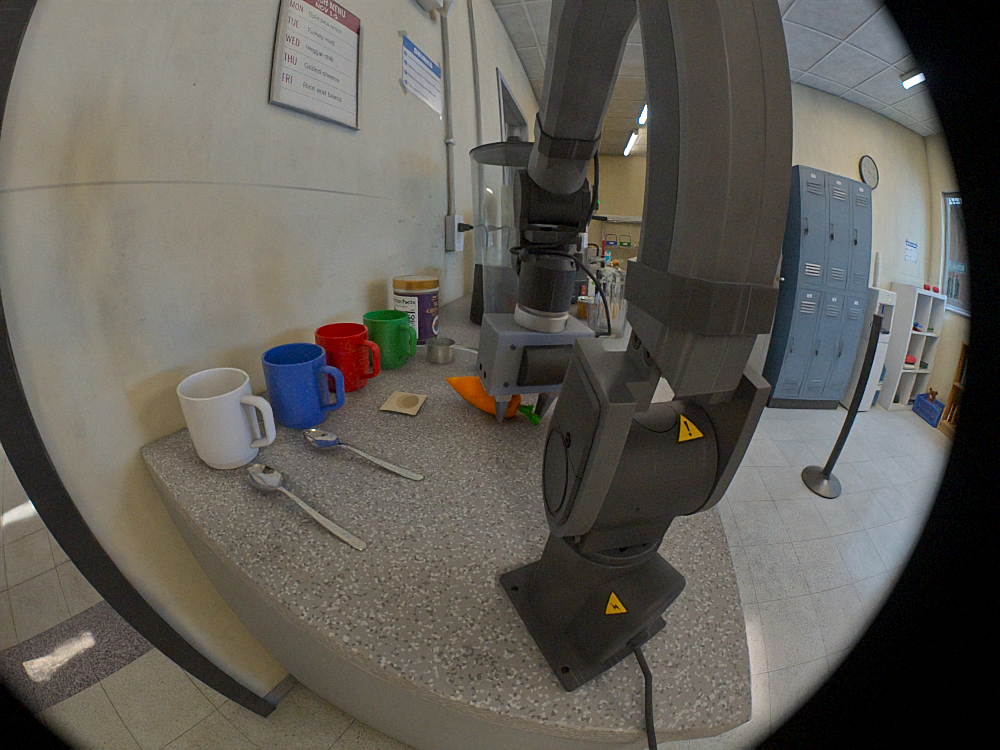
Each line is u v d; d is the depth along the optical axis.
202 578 0.329
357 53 0.557
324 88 0.499
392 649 0.122
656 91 0.068
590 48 0.142
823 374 1.095
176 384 0.339
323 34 0.466
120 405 0.268
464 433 0.365
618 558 0.101
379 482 0.284
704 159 0.057
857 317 0.861
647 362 0.093
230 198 0.391
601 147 4.501
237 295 0.421
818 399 1.121
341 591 0.164
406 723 0.160
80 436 0.217
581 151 0.221
